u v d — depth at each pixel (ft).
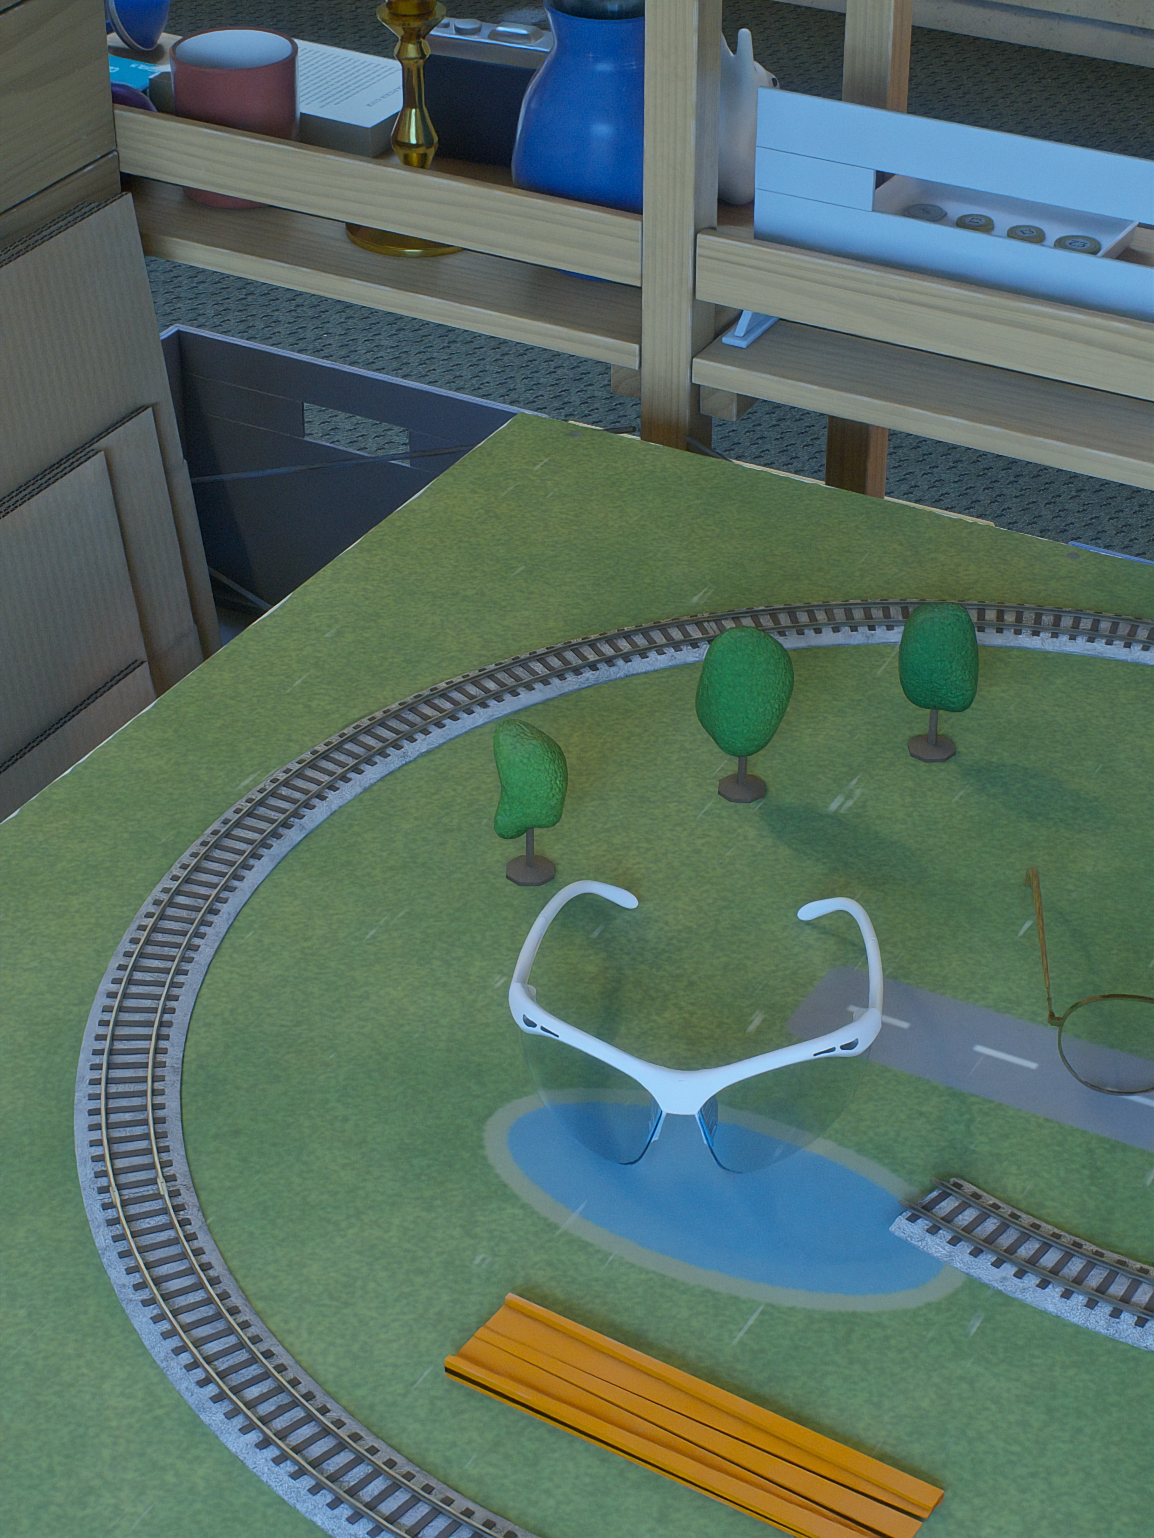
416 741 4.690
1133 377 5.547
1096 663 4.900
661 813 4.551
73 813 4.555
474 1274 3.730
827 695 4.822
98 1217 3.800
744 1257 3.754
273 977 4.222
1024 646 4.936
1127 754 4.681
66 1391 3.568
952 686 4.569
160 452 6.334
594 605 5.054
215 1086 4.028
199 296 11.753
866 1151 3.918
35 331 5.945
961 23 14.058
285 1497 3.425
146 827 4.524
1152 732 4.732
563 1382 3.558
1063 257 5.745
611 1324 3.658
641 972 4.230
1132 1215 3.816
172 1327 3.634
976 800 4.578
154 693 6.331
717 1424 3.505
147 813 4.554
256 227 6.492
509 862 4.435
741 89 6.512
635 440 5.539
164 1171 3.868
